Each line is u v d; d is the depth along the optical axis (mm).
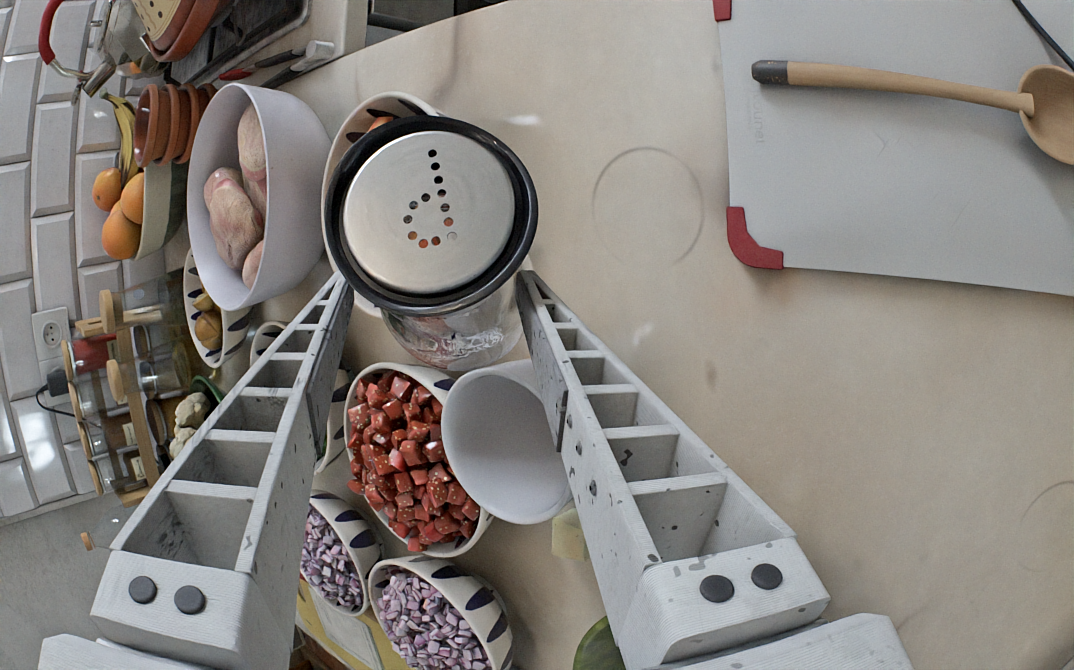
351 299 153
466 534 368
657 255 324
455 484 357
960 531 231
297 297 558
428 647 387
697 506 83
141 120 562
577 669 309
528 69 351
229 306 452
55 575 643
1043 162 173
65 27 564
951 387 232
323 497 509
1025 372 203
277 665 57
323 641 731
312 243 432
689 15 282
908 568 253
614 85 319
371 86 443
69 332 689
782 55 249
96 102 672
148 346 723
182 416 622
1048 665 174
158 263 846
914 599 250
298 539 82
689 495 81
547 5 334
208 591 52
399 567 456
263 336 506
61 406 681
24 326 611
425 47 400
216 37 623
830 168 248
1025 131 177
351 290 153
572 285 361
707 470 87
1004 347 210
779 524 72
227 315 552
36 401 635
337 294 139
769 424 300
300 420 92
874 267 244
